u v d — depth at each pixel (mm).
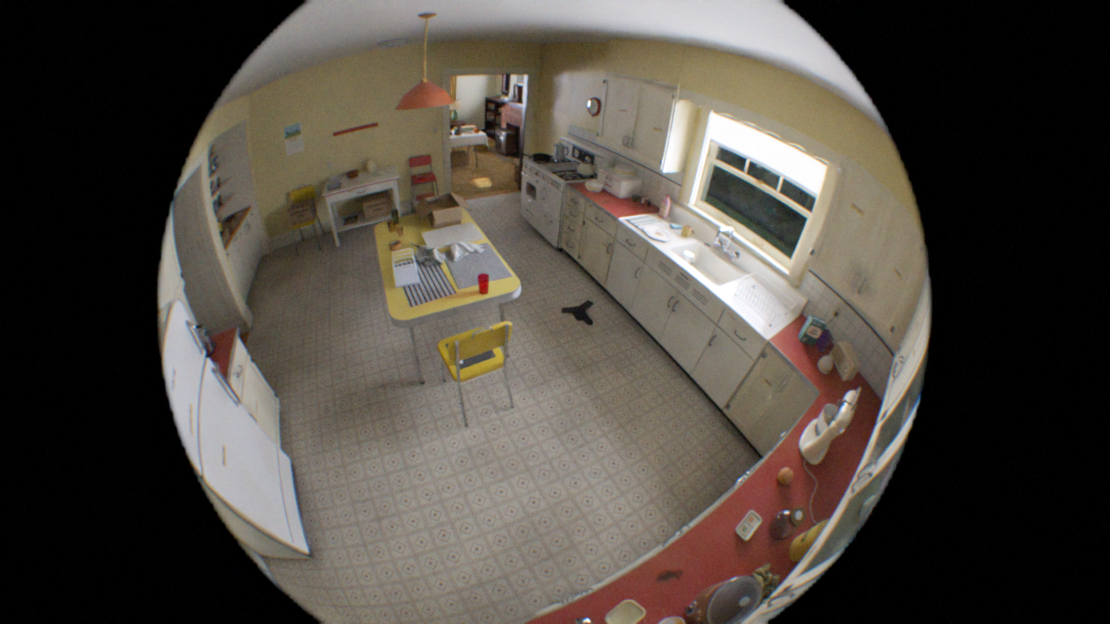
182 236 1583
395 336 2901
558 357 2875
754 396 2055
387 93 3596
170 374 528
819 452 1116
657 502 1913
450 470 2022
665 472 2089
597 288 3659
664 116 2460
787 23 482
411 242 2697
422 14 1411
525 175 4125
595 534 1747
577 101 3879
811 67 873
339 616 950
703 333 2408
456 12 1523
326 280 3452
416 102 1738
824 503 960
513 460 2129
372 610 1119
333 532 1494
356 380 2479
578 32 2514
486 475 2025
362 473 1888
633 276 3011
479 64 3923
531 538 1713
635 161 3360
